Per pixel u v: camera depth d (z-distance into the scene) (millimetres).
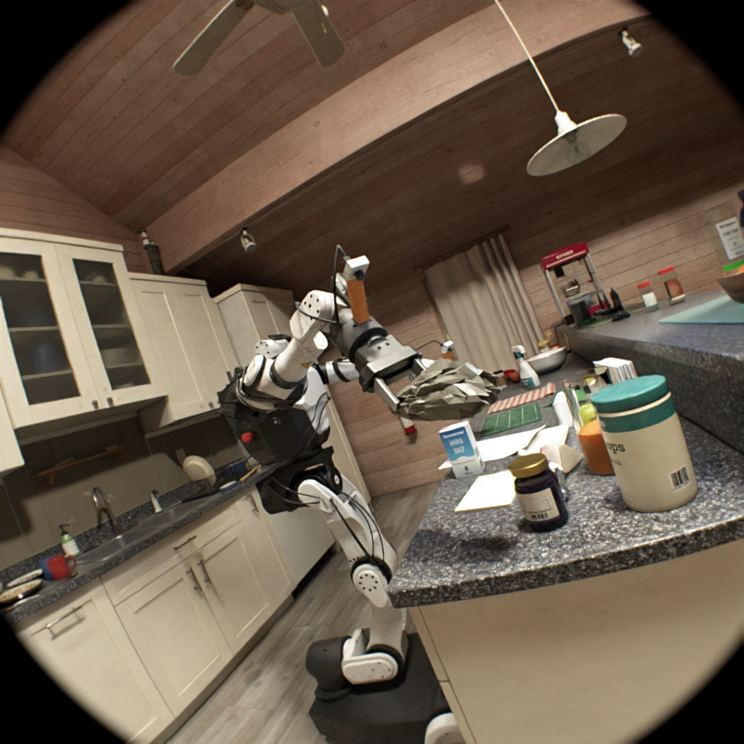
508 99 2559
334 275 642
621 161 3105
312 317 698
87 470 2153
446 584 584
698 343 599
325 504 1273
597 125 1440
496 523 714
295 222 3263
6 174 2132
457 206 3358
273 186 2614
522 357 1963
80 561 1692
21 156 2256
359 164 2878
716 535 450
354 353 700
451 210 3389
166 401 2473
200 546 2027
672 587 485
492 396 572
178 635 1723
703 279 3021
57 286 1978
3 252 1738
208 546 2071
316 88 2343
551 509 607
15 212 2165
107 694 1314
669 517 511
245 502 2441
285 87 2306
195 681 1684
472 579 570
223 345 3117
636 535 507
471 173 3078
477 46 2074
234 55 2083
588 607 527
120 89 2095
